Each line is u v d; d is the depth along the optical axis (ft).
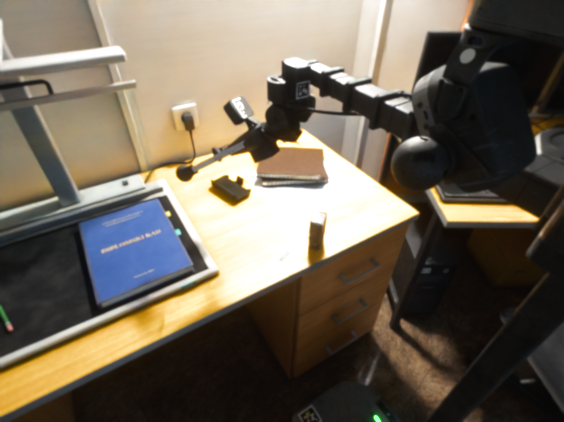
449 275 4.674
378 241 3.419
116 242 2.864
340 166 4.067
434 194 3.669
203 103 3.883
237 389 4.443
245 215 3.375
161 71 3.454
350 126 5.332
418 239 4.860
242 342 4.935
